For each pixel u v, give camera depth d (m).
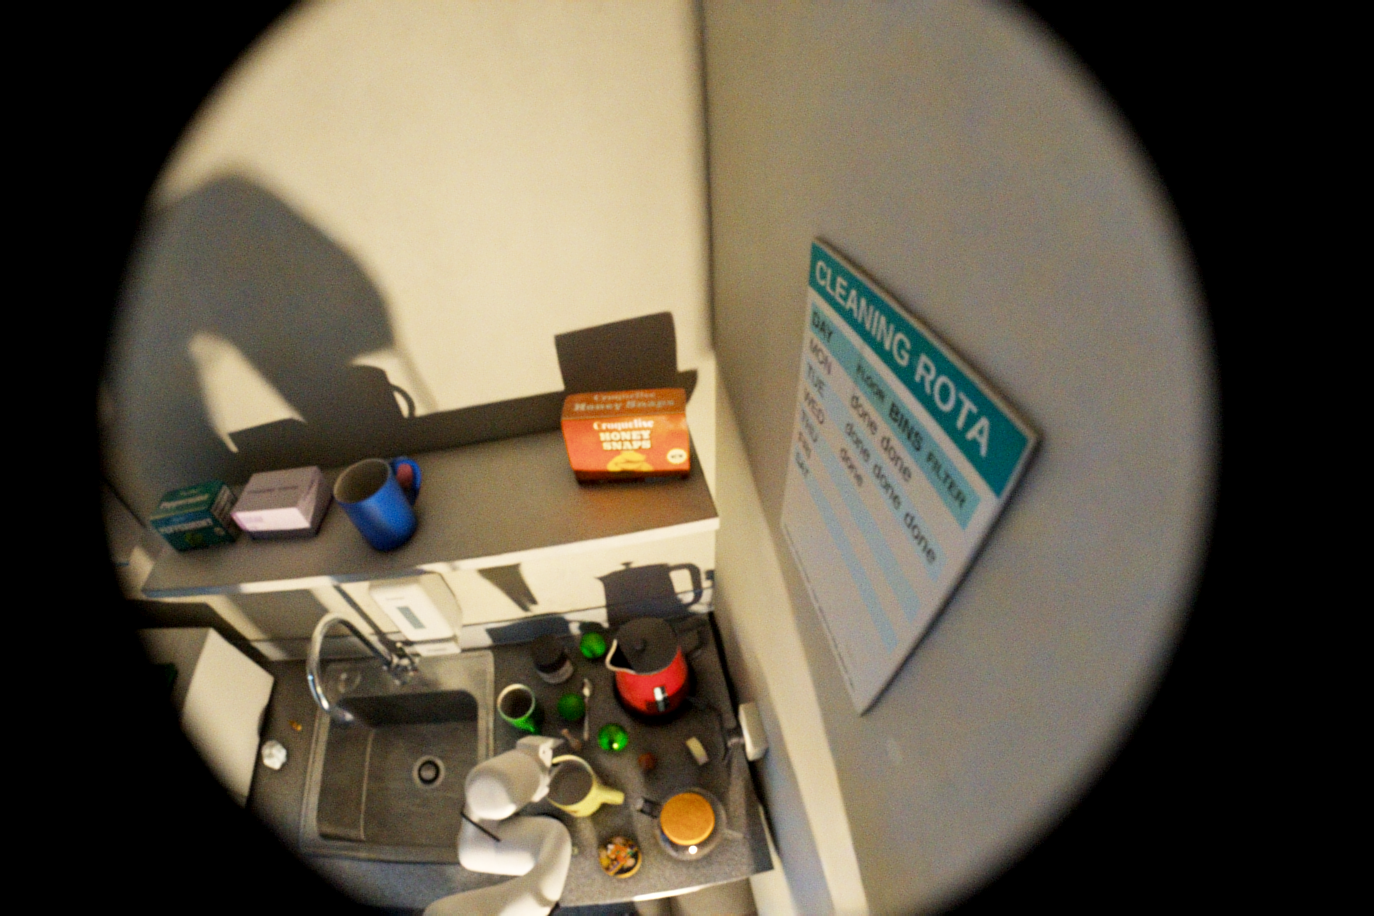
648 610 1.112
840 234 0.286
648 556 0.990
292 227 0.486
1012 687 0.179
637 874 0.717
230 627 0.958
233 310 0.526
